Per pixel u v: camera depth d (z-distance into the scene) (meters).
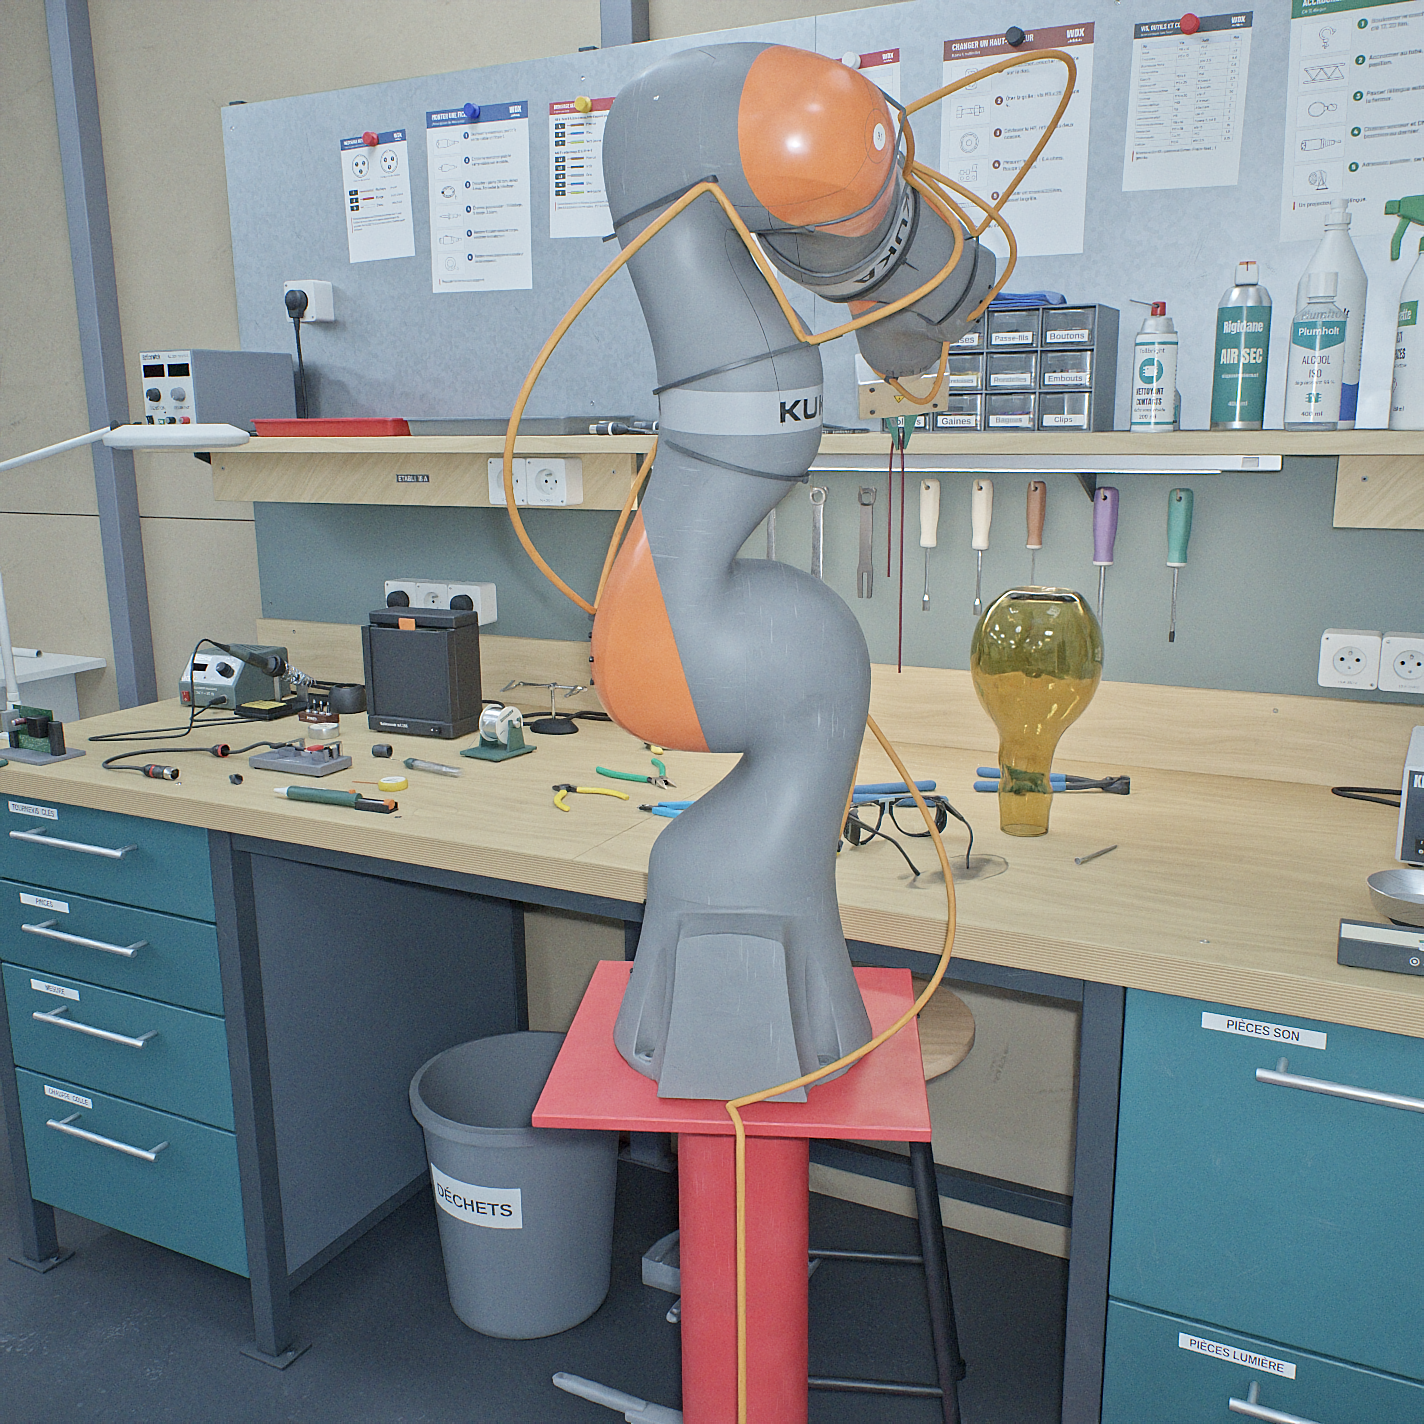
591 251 2.241
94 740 2.217
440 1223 2.141
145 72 2.719
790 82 0.971
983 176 1.933
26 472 3.114
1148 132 1.825
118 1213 2.190
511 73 2.244
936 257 1.267
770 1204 1.252
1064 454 1.740
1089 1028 1.378
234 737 2.233
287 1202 2.078
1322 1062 1.279
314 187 2.472
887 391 1.541
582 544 2.361
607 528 2.331
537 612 2.432
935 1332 1.690
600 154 2.199
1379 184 1.716
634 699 1.147
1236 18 1.752
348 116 2.408
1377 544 1.797
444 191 2.347
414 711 2.216
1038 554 2.004
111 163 2.809
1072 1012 2.217
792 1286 1.287
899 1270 2.284
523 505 2.171
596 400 2.292
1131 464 1.705
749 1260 1.260
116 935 2.054
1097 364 1.756
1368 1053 1.259
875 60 1.970
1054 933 1.353
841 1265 2.300
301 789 1.847
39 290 2.978
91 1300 2.232
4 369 3.079
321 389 2.556
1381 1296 1.297
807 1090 1.153
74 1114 2.179
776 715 1.135
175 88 2.692
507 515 2.420
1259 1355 1.363
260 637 2.729
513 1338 2.118
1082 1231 1.425
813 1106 1.141
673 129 1.005
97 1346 2.120
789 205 1.013
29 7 2.828
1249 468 1.644
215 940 1.955
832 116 0.973
